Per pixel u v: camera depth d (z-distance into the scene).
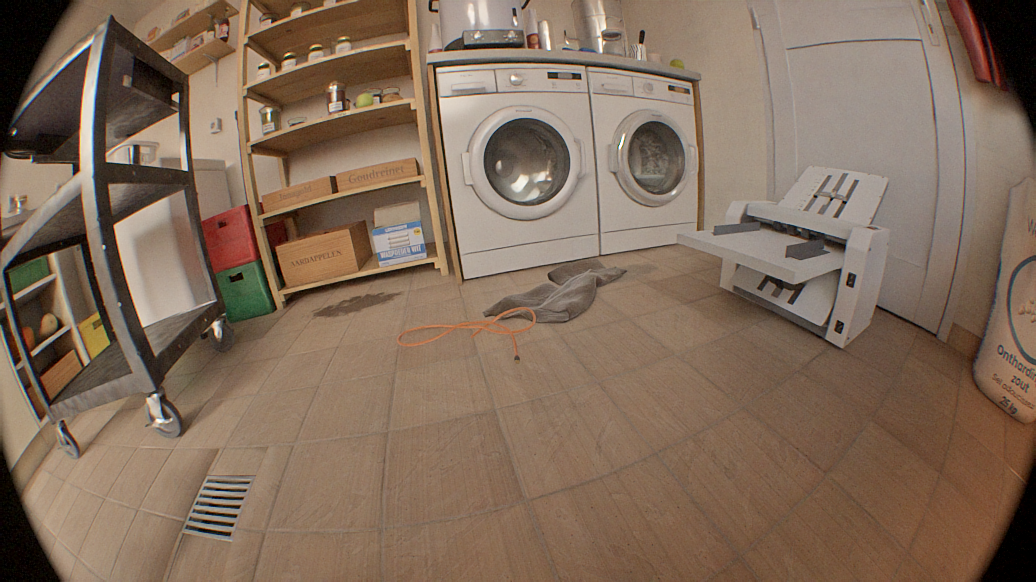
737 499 0.300
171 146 0.998
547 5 1.377
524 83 1.026
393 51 1.024
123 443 0.329
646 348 0.679
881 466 0.224
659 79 1.144
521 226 1.229
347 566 0.265
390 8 0.973
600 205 1.291
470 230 1.181
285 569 0.237
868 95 0.441
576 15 1.164
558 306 0.906
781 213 0.654
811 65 0.601
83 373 0.301
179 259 0.810
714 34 0.947
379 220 1.340
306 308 1.189
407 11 1.005
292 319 1.083
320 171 1.421
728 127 1.115
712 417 0.451
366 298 1.210
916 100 0.270
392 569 0.271
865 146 0.534
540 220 1.241
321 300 1.266
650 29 1.306
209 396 0.589
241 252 1.047
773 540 0.226
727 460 0.364
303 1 0.774
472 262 1.229
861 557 0.134
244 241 1.038
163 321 0.675
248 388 0.635
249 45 0.761
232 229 1.000
